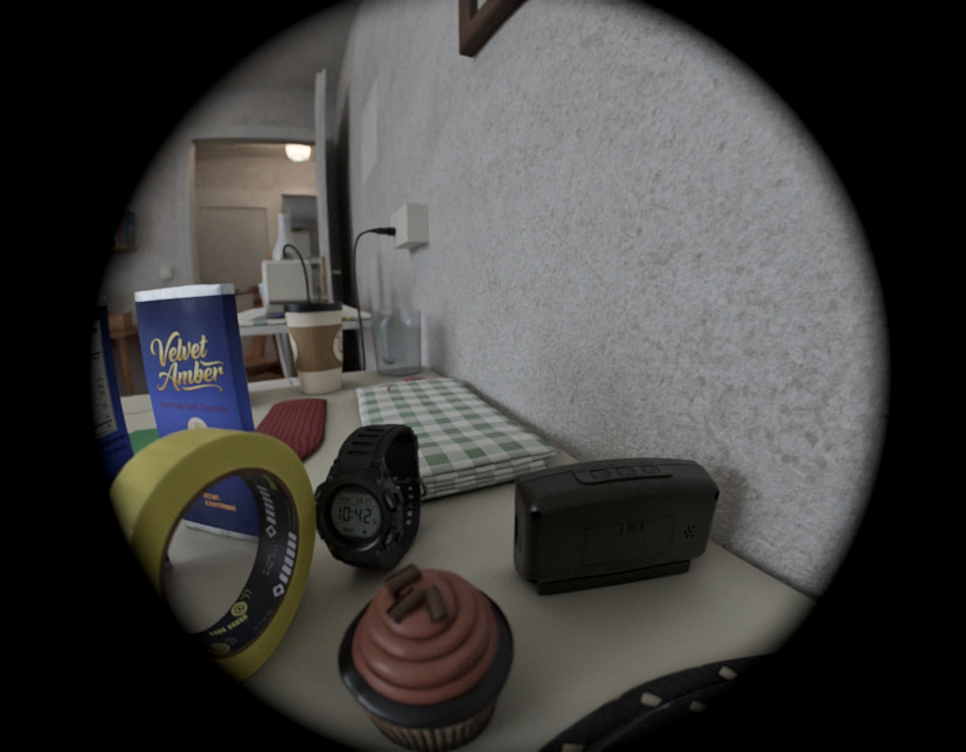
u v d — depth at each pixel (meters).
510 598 0.183
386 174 1.000
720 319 0.216
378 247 1.197
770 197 0.177
